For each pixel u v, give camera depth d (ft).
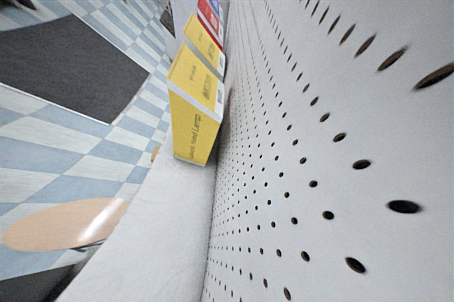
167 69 9.064
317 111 0.288
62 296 0.561
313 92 0.313
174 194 0.901
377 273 0.166
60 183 3.949
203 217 0.958
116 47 7.277
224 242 0.632
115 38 7.534
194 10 2.889
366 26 0.256
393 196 0.165
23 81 4.716
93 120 5.053
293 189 0.296
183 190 0.955
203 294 0.741
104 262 0.620
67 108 4.860
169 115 7.253
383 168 0.177
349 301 0.183
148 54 8.539
